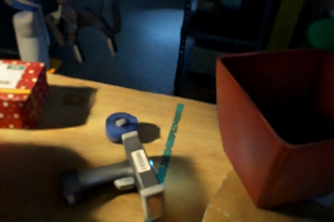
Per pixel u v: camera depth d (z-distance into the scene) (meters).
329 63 0.524
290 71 0.539
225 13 2.287
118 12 0.619
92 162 0.702
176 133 0.795
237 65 0.501
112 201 0.634
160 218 0.615
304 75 0.553
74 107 0.833
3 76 0.754
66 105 0.836
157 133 0.789
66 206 0.616
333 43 1.734
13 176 0.656
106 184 0.636
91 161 0.704
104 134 0.770
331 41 1.735
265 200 0.449
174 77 2.324
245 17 2.267
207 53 2.284
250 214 0.476
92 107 0.839
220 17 2.228
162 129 0.801
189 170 0.711
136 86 2.389
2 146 0.713
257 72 0.520
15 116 0.727
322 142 0.359
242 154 0.471
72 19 0.616
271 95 0.552
